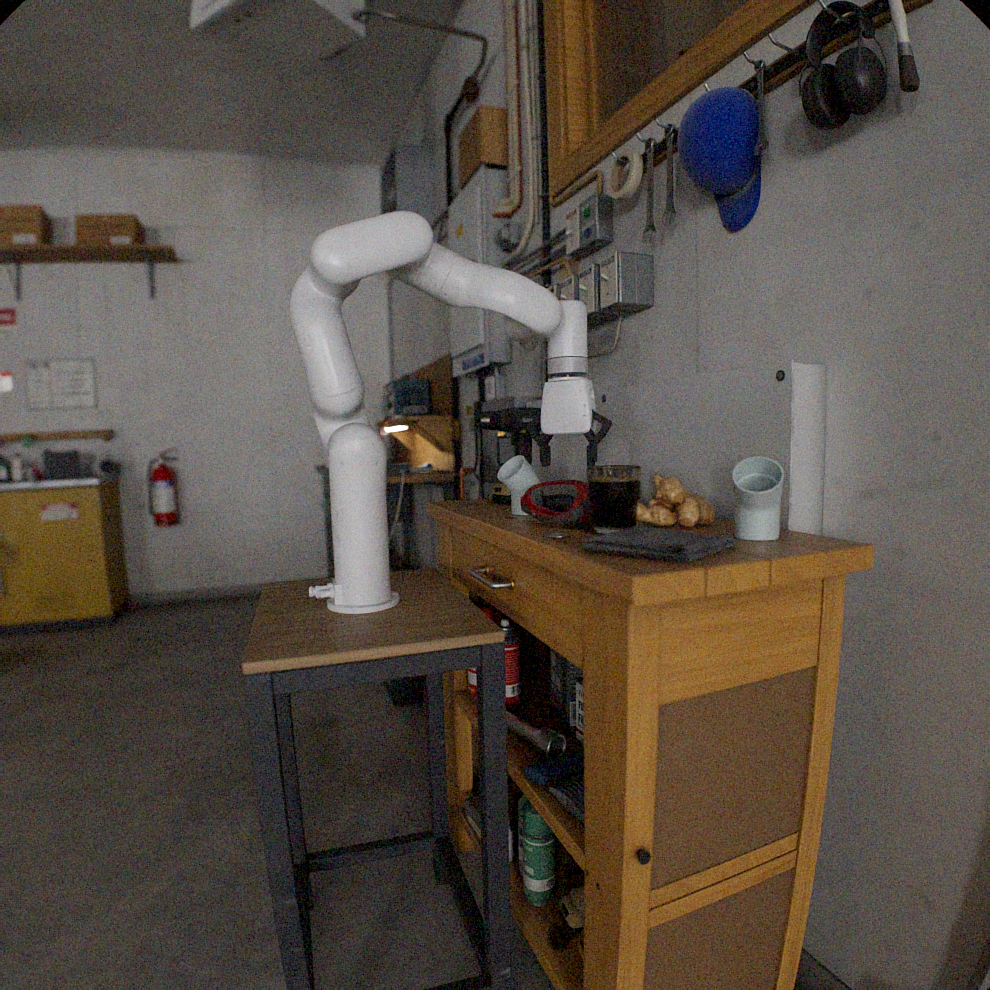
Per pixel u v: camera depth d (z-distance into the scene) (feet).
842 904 3.055
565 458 5.365
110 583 11.144
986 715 2.342
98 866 4.489
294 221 13.041
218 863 4.652
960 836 2.426
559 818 3.001
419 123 10.364
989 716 2.329
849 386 2.950
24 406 11.456
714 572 2.203
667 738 2.384
